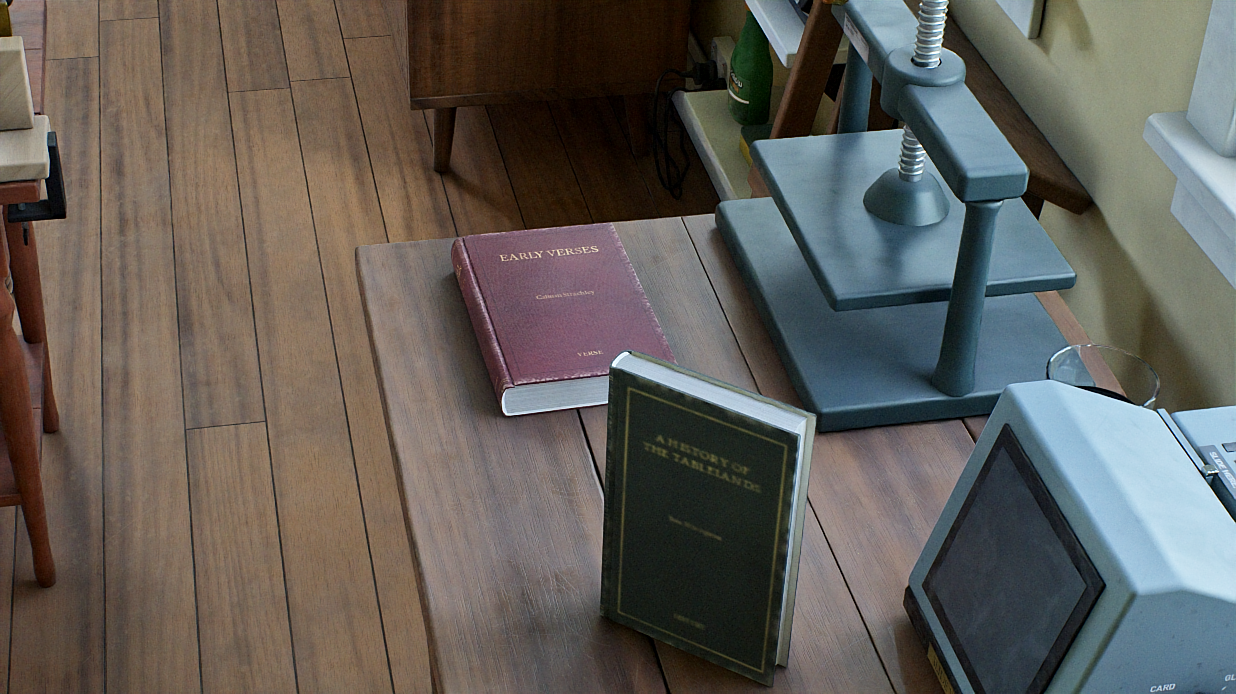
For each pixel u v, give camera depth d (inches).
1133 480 44.72
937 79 56.55
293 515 99.14
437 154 126.09
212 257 117.93
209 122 131.07
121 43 139.81
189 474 101.49
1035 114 77.61
